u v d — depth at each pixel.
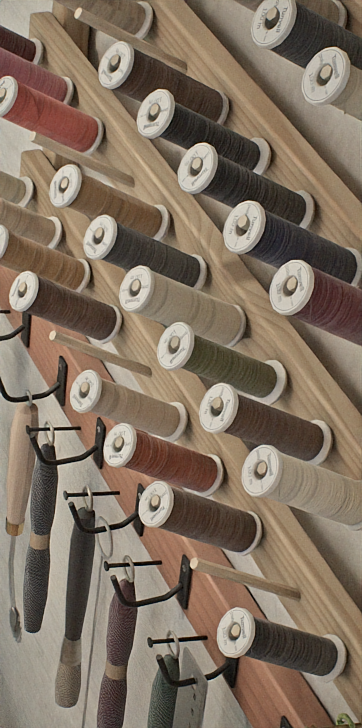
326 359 0.865
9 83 0.945
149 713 1.018
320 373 0.826
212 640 0.993
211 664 1.043
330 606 0.838
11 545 1.193
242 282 0.872
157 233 0.918
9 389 1.276
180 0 0.896
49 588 1.269
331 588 0.846
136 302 0.830
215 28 0.912
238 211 0.733
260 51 0.874
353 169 0.815
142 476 1.043
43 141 0.919
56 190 0.893
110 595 1.167
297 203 0.782
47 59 1.034
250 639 0.792
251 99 0.833
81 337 1.128
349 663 0.829
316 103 0.653
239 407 0.775
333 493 0.763
